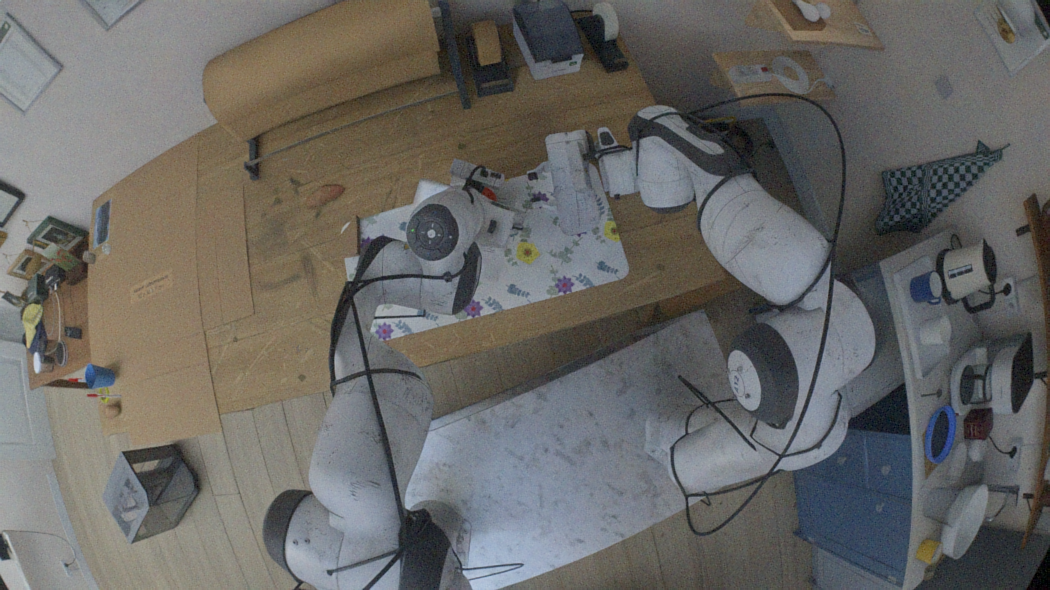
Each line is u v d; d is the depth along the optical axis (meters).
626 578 1.566
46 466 1.459
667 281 0.902
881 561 0.908
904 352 0.855
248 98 0.716
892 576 0.815
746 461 0.525
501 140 0.960
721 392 1.006
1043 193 0.430
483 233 0.683
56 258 0.926
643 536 1.603
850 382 1.224
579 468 0.976
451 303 0.608
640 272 0.906
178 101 0.834
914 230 1.167
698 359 1.021
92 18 0.411
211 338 0.878
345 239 0.895
